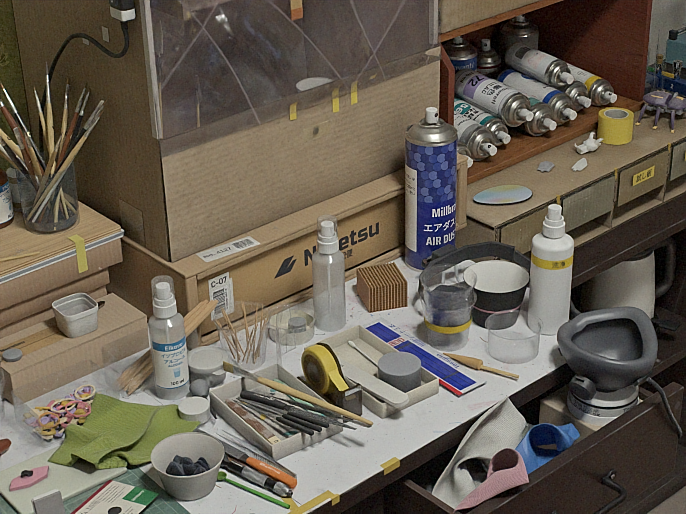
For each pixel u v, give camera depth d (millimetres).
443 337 1629
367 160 1747
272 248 1650
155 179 1545
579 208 1988
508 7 1950
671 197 2163
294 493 1374
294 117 1633
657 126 2164
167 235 1568
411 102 1765
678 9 2946
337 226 1715
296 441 1427
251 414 1493
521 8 1973
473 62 2188
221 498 1369
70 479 1388
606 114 2120
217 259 1590
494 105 2067
